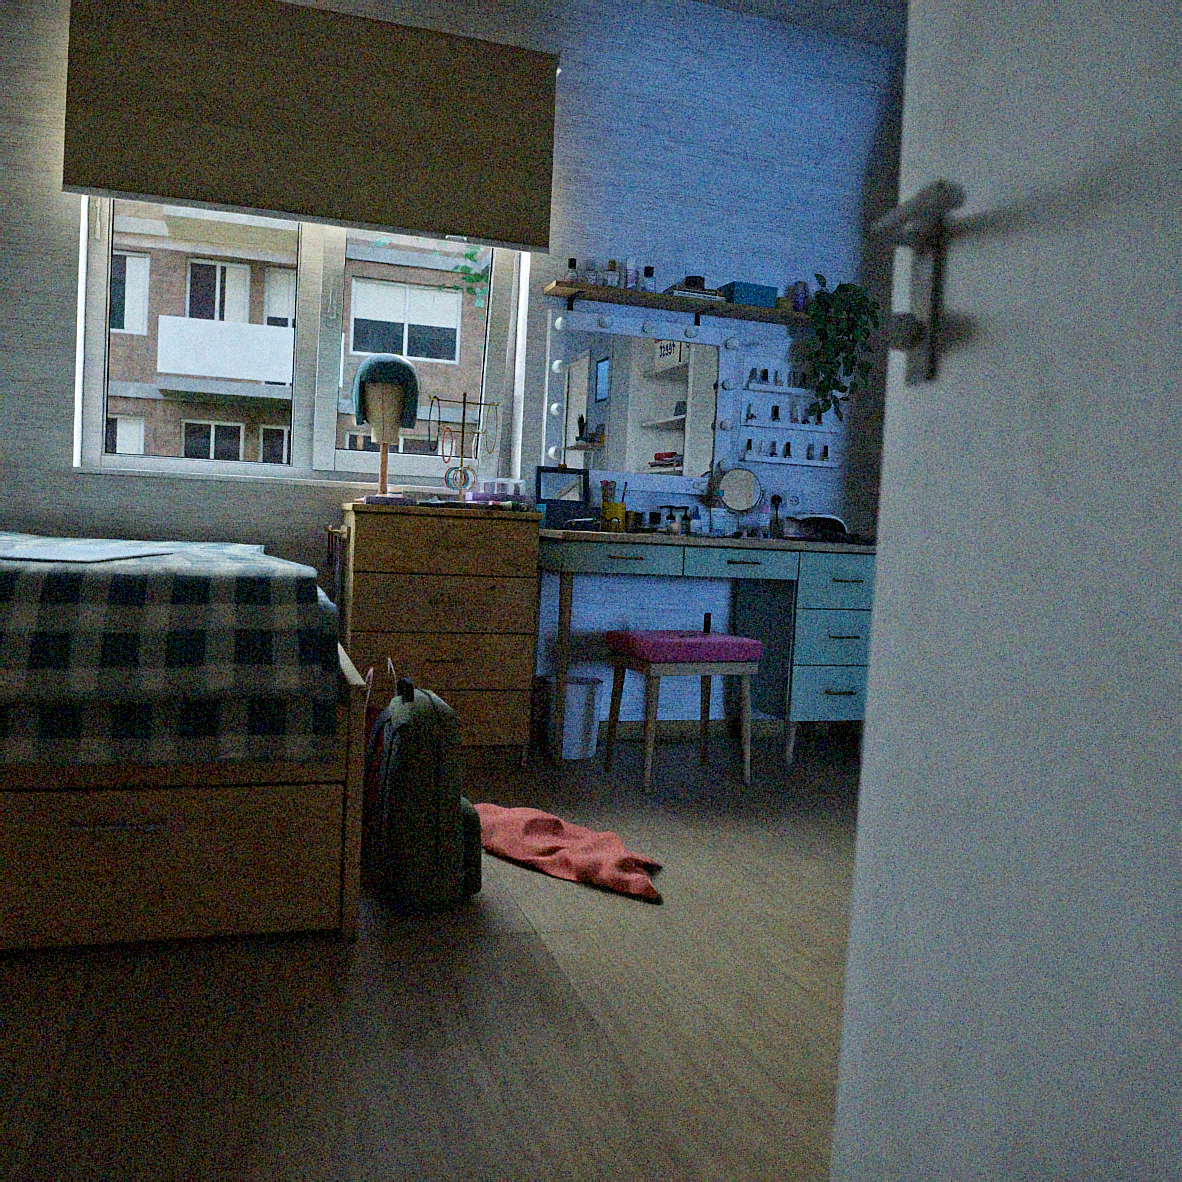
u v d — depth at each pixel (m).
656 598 3.708
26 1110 1.264
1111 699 0.687
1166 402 0.648
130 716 1.629
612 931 1.947
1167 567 0.643
